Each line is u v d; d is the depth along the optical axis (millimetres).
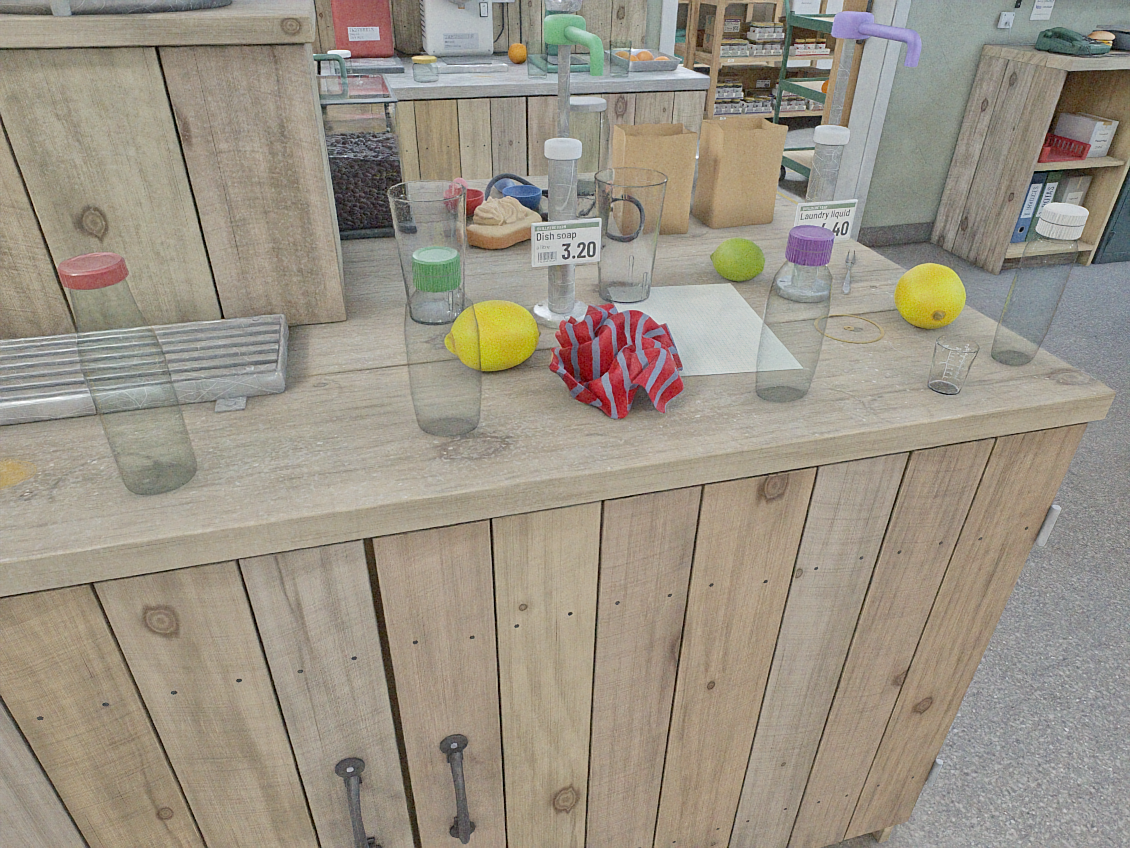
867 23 804
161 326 836
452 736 809
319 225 840
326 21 2666
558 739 866
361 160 1098
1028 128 3211
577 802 945
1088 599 1778
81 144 741
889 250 3743
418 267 616
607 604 768
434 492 634
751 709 936
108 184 765
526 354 791
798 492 755
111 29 691
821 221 926
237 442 692
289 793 792
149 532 588
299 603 664
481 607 724
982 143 3454
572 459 676
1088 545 1936
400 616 702
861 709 1004
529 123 2433
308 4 817
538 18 2837
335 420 725
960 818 1332
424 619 712
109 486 635
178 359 773
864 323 922
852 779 1100
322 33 2681
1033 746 1452
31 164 739
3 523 594
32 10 682
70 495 625
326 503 620
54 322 821
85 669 641
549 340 873
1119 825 1325
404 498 627
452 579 695
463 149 2422
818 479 753
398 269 1051
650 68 2578
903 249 3757
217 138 770
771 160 1177
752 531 767
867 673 962
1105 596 1787
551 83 2379
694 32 5838
